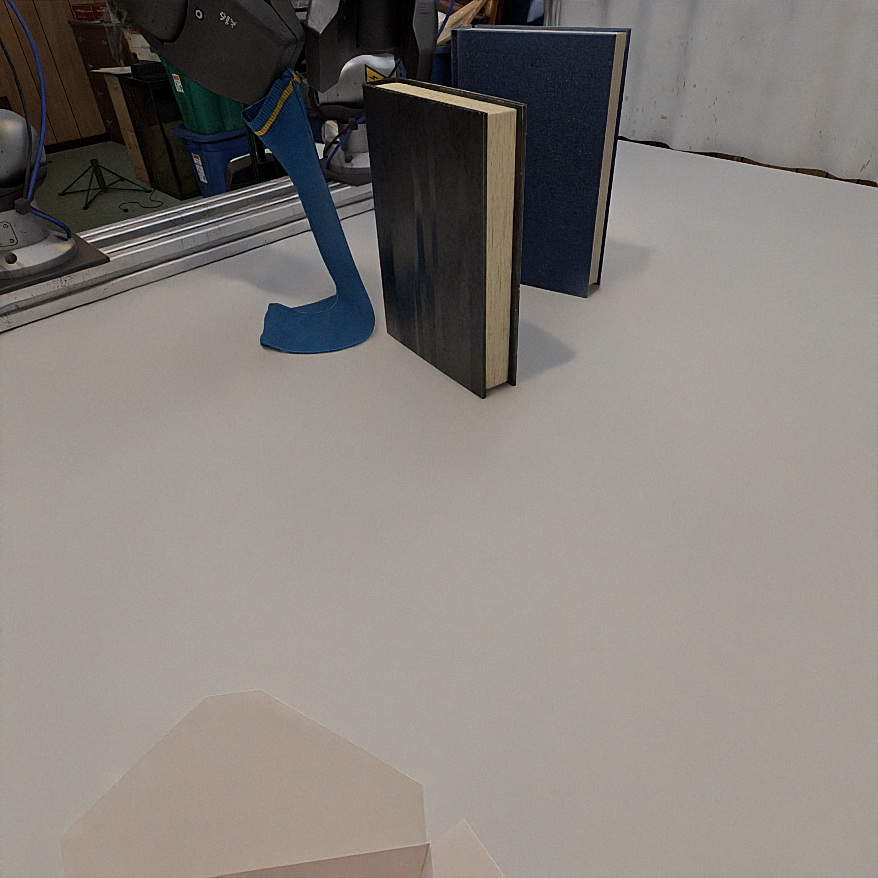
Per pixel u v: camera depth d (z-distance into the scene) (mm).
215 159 3480
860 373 544
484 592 380
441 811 286
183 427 521
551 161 613
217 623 370
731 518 419
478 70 603
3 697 338
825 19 877
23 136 645
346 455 485
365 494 450
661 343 595
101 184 3923
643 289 684
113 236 763
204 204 844
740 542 402
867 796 284
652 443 482
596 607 368
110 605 383
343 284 638
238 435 509
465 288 490
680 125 1071
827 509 422
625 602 370
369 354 600
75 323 673
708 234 796
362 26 585
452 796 291
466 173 436
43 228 679
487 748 307
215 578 396
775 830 275
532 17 2234
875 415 498
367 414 525
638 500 435
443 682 335
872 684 325
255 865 214
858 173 932
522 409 522
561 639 353
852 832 273
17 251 658
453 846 207
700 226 817
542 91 582
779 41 936
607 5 1074
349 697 330
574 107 575
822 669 333
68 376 590
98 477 476
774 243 766
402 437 499
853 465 454
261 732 215
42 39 4513
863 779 290
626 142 1143
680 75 1051
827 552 393
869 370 547
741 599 369
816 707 317
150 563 407
